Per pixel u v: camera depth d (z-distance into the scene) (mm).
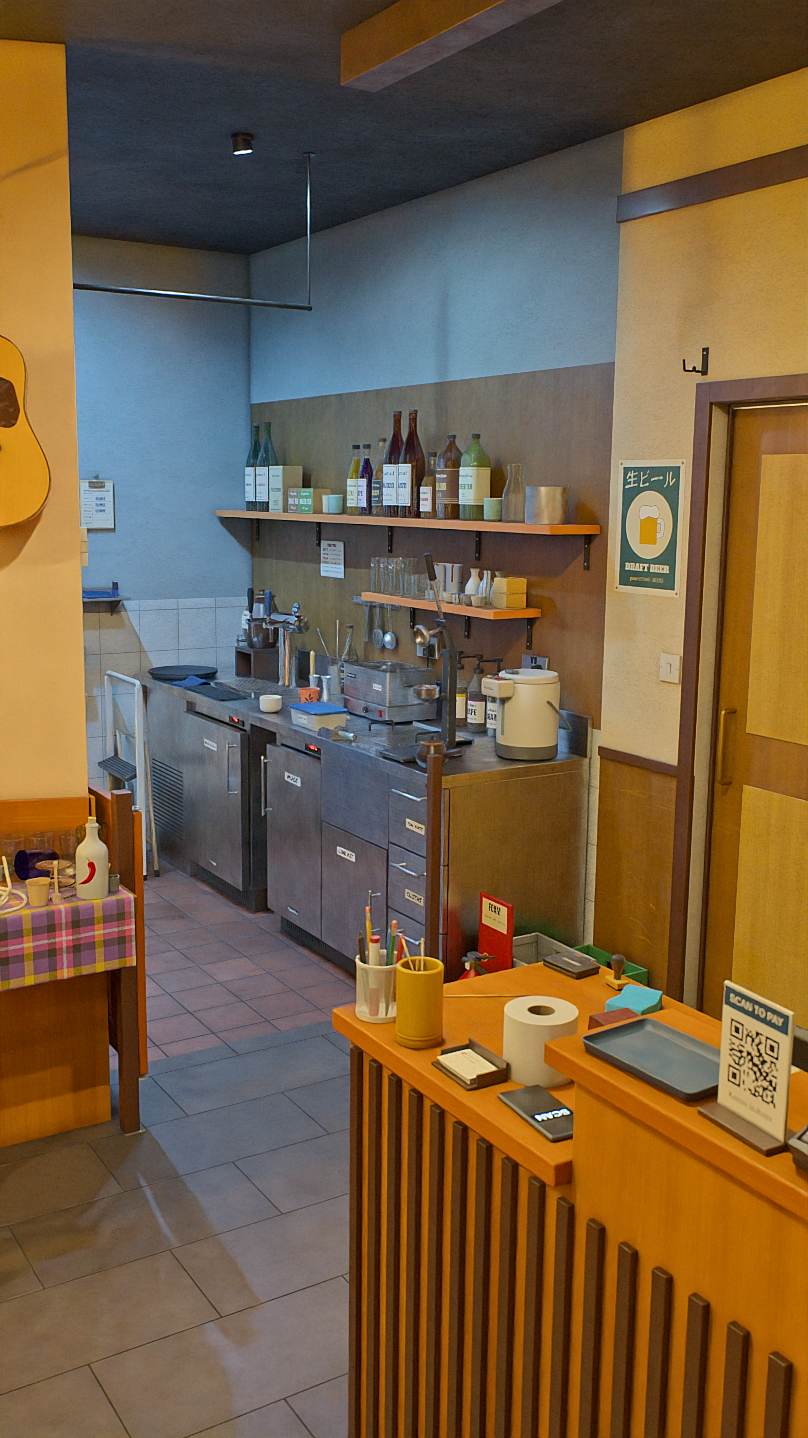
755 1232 1440
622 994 2206
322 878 4867
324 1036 4306
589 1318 1691
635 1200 1611
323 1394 2602
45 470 3322
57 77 3323
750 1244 1449
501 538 4745
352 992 4685
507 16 2757
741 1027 1445
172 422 6214
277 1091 3909
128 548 6193
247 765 5430
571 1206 1714
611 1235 1657
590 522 4318
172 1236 3146
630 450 4126
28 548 3502
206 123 4025
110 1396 2590
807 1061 1694
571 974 2351
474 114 3896
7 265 3371
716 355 3785
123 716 6308
